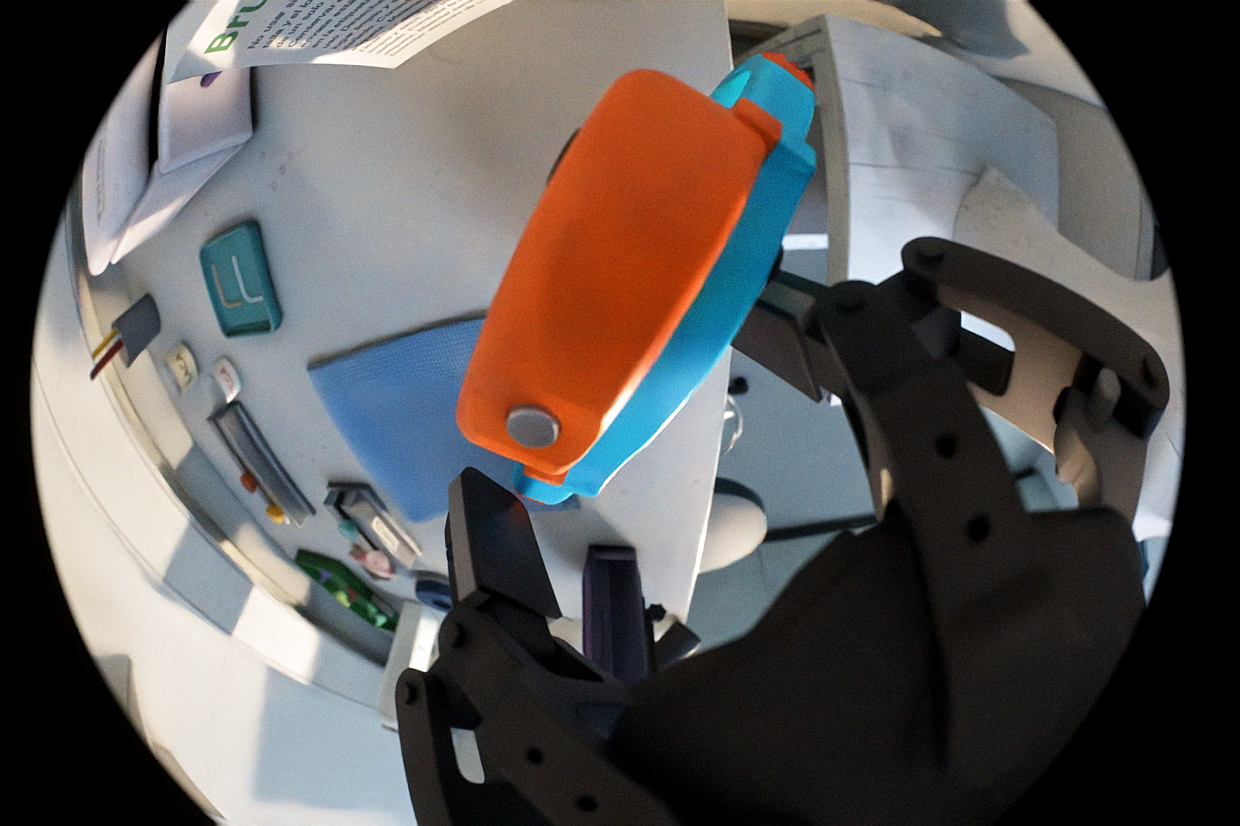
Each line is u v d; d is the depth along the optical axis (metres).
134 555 0.119
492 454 0.234
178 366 0.172
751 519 0.743
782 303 0.060
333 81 0.099
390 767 0.458
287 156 0.119
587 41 0.103
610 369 0.056
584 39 0.102
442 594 0.356
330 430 0.239
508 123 0.126
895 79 0.188
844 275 0.336
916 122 0.211
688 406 0.212
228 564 0.278
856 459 1.524
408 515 0.271
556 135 0.130
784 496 1.679
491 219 0.153
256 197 0.129
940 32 0.206
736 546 0.805
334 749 0.343
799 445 1.472
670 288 0.051
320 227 0.148
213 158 0.083
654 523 0.281
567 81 0.115
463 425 0.069
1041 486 1.433
